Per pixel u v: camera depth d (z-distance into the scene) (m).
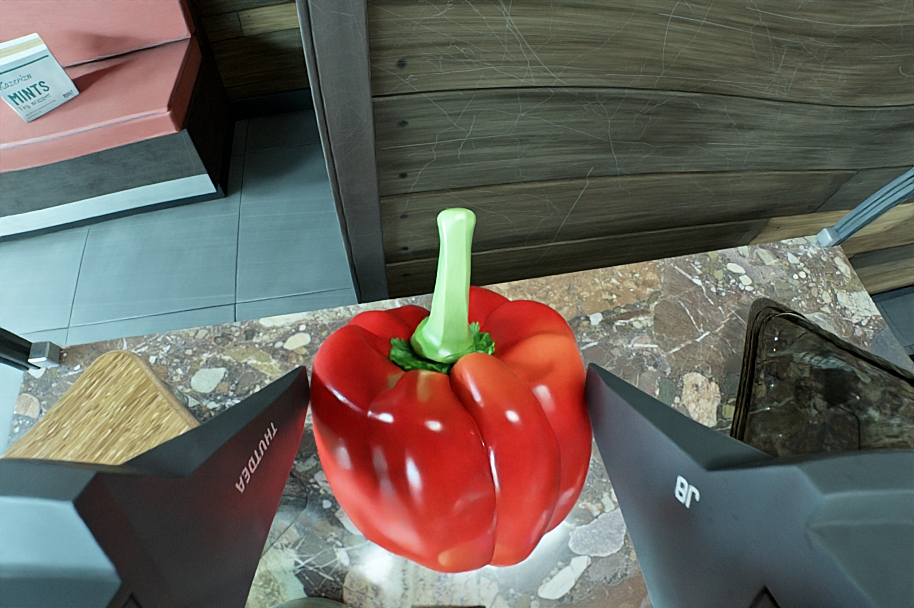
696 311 0.368
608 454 0.106
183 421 0.154
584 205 0.415
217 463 0.077
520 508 0.103
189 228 1.338
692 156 0.376
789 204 0.491
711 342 0.354
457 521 0.100
